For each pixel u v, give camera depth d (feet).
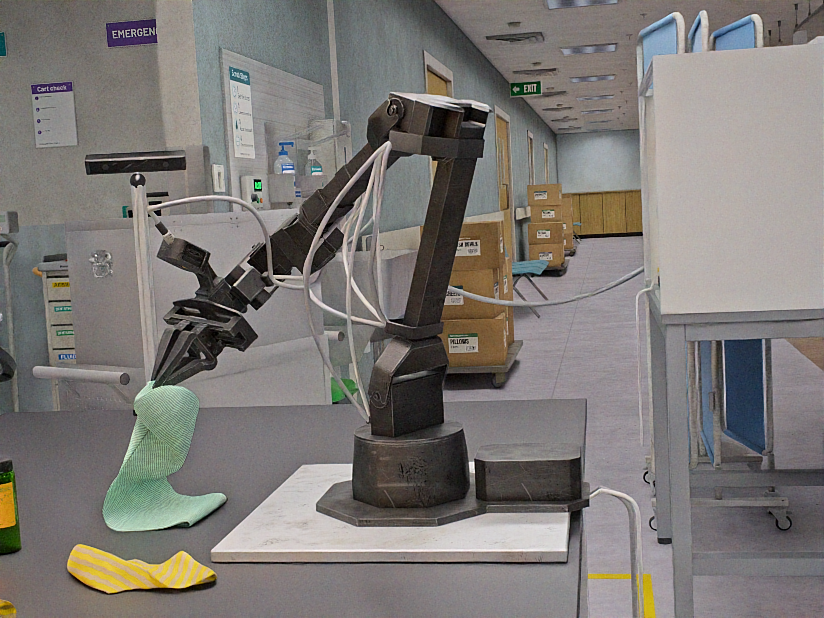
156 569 3.460
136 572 3.394
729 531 11.408
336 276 12.645
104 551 3.790
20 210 17.487
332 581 3.360
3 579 3.549
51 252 17.469
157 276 8.188
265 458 5.078
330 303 12.732
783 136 8.016
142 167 6.258
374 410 3.947
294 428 5.736
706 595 9.657
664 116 8.135
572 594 3.141
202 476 4.796
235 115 11.946
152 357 6.352
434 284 3.869
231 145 11.806
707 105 8.078
